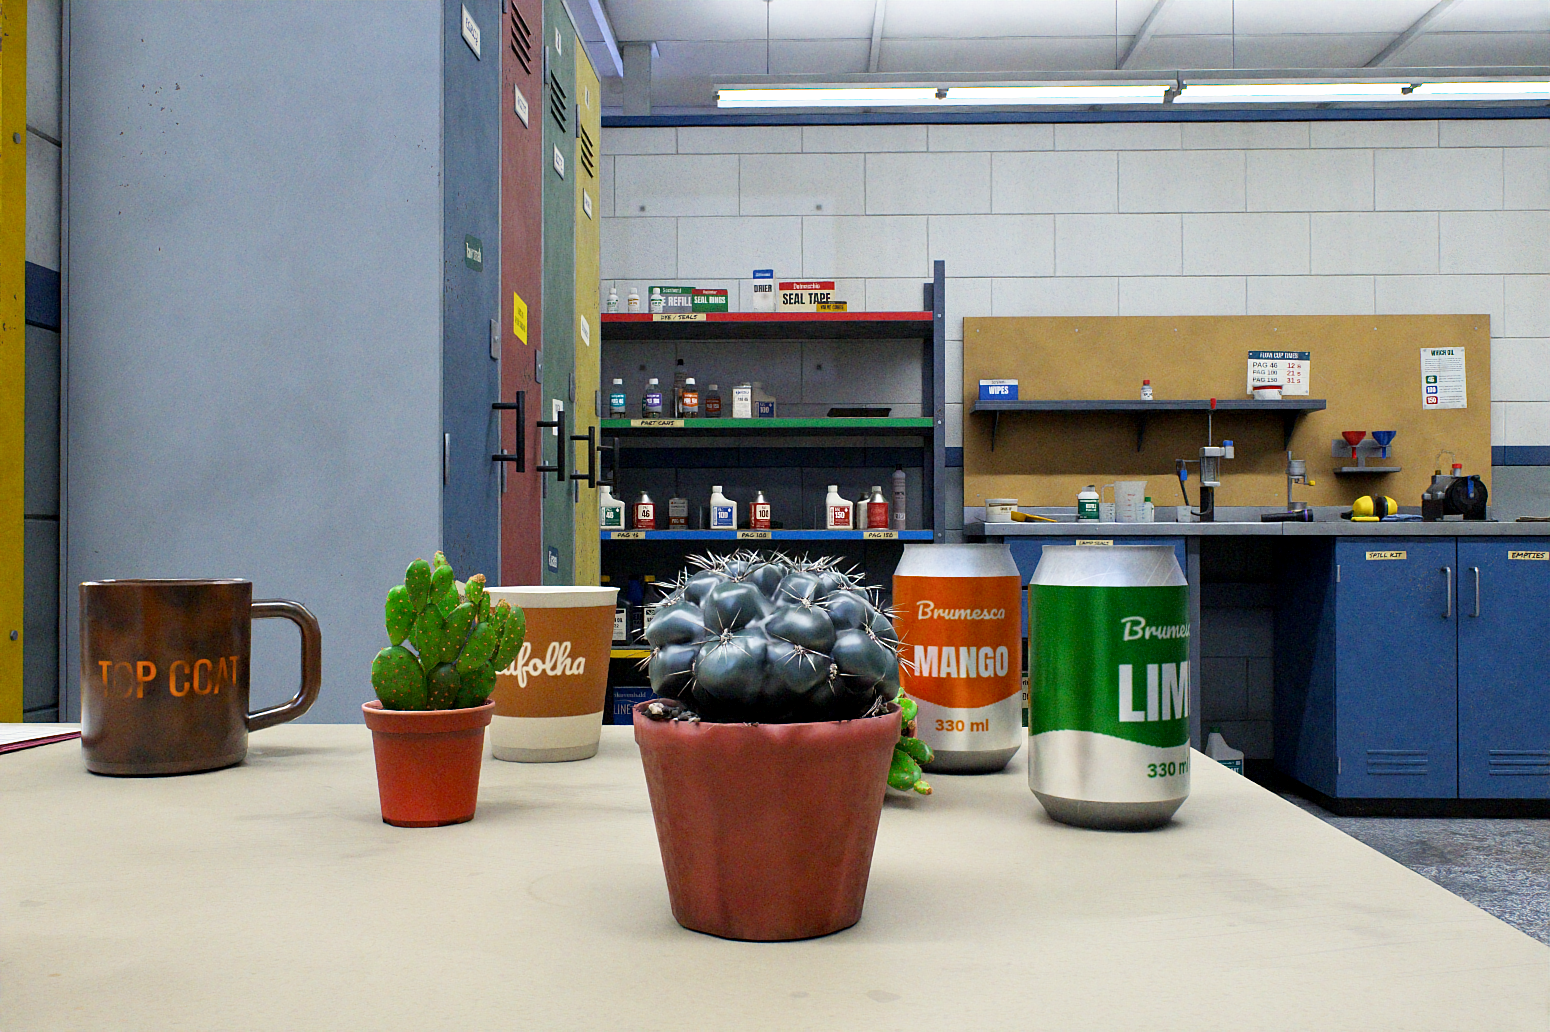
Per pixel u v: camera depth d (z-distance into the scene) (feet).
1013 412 15.407
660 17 24.770
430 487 5.234
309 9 5.267
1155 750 1.808
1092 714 1.812
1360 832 13.100
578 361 8.356
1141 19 24.873
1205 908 1.446
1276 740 15.439
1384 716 13.678
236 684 2.322
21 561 5.042
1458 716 13.662
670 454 15.858
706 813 1.316
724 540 15.829
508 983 1.204
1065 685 1.834
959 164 15.791
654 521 14.826
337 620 5.240
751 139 15.867
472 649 1.886
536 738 2.362
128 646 2.217
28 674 5.113
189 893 1.508
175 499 5.263
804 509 15.805
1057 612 1.843
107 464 5.273
